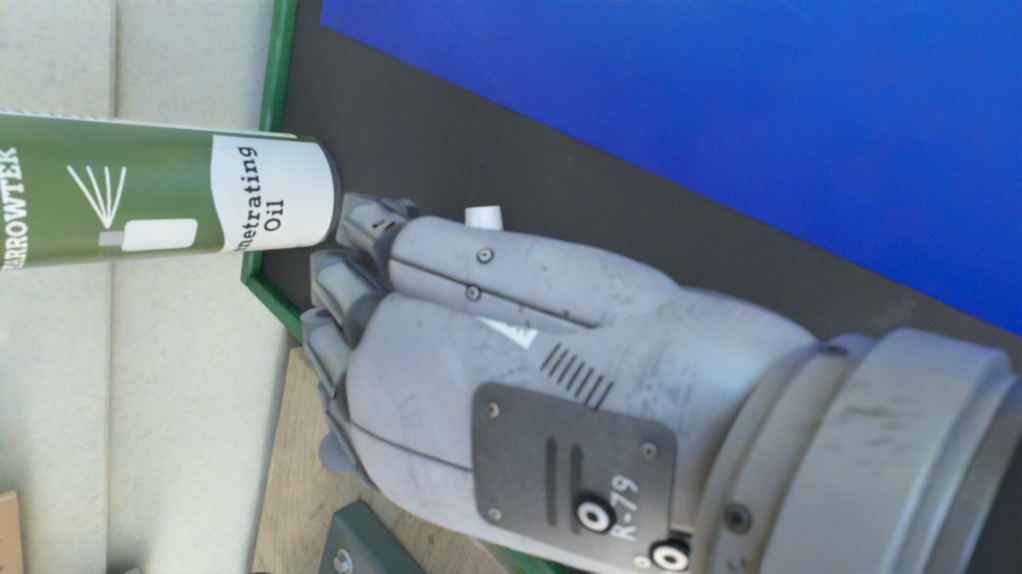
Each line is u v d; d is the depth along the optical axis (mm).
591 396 99
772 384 86
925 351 77
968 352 77
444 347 115
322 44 320
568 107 222
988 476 64
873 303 166
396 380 121
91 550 481
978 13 143
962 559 61
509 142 244
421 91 274
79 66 313
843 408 73
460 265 115
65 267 359
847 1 160
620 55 206
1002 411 69
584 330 105
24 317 357
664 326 98
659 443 94
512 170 245
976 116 146
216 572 622
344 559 414
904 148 156
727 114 185
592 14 210
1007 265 146
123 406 447
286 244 320
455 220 271
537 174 237
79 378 400
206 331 463
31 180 216
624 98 207
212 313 459
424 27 266
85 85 319
